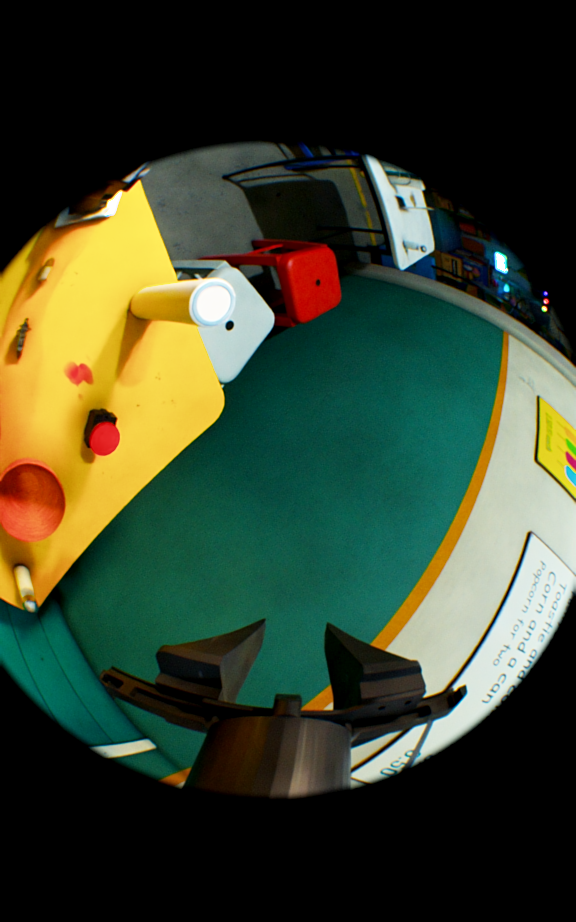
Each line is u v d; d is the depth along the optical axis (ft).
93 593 2.339
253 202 2.718
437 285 3.757
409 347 3.104
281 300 3.643
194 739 1.329
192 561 2.320
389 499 2.180
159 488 2.842
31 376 0.740
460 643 1.346
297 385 3.138
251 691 1.596
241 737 0.177
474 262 8.113
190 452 2.993
